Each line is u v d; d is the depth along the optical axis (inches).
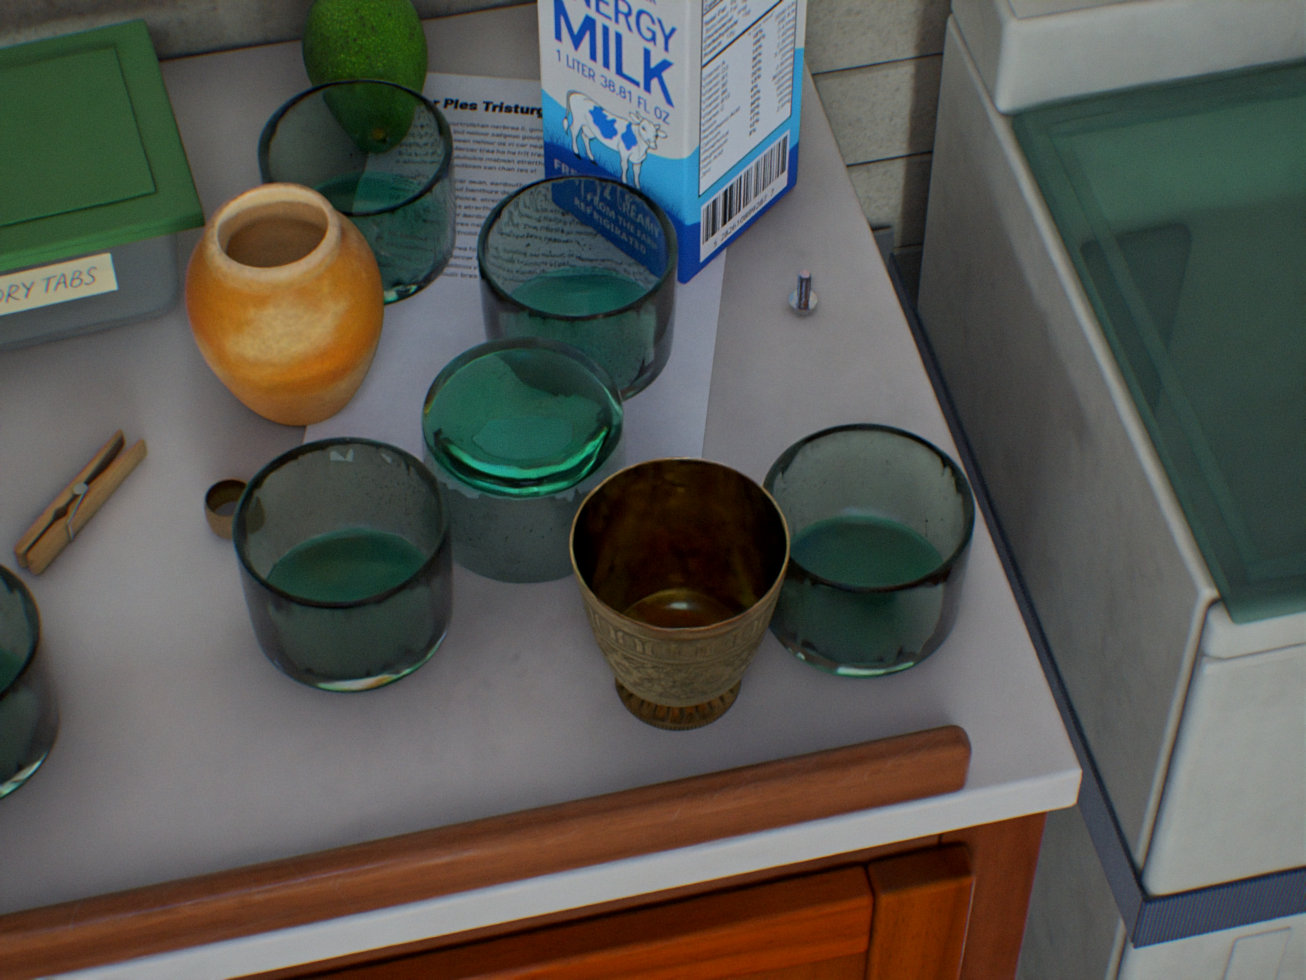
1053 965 60.62
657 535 44.90
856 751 43.32
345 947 43.40
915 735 43.52
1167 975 55.58
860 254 51.27
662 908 46.09
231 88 53.86
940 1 58.06
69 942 41.56
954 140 56.69
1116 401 49.75
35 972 41.94
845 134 60.33
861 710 45.25
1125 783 53.17
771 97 49.65
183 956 42.60
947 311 59.53
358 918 42.97
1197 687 48.24
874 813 44.11
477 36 54.74
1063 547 54.36
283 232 47.88
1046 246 52.06
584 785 44.38
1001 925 49.52
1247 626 46.88
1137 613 50.62
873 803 43.79
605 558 44.50
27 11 52.93
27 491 47.93
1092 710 54.41
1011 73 52.88
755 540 44.23
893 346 49.93
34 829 43.88
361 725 45.06
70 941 41.55
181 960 42.62
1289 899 54.10
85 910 41.61
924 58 59.29
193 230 51.61
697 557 45.19
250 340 45.98
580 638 46.09
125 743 44.85
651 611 45.55
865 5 57.66
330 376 46.81
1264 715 49.04
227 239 46.63
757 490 43.62
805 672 45.69
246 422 48.85
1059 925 59.56
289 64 54.26
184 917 41.77
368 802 44.19
